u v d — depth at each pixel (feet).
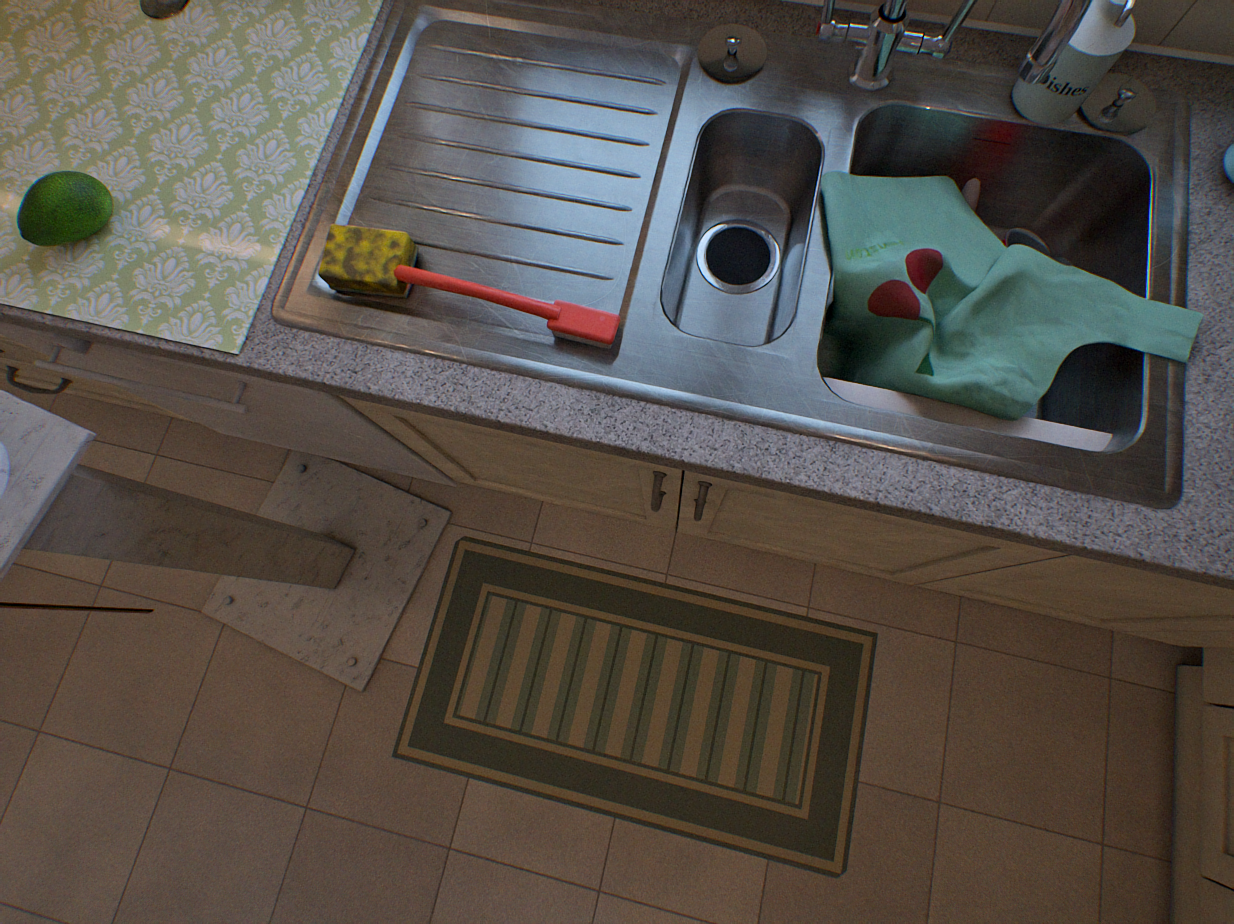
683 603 5.020
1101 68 2.277
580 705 4.860
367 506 5.300
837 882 4.512
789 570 5.071
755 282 2.855
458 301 2.469
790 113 2.602
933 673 4.835
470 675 4.947
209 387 3.500
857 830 4.589
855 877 4.515
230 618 5.111
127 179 2.650
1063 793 4.596
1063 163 2.680
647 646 4.949
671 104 2.661
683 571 5.102
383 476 5.402
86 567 5.305
